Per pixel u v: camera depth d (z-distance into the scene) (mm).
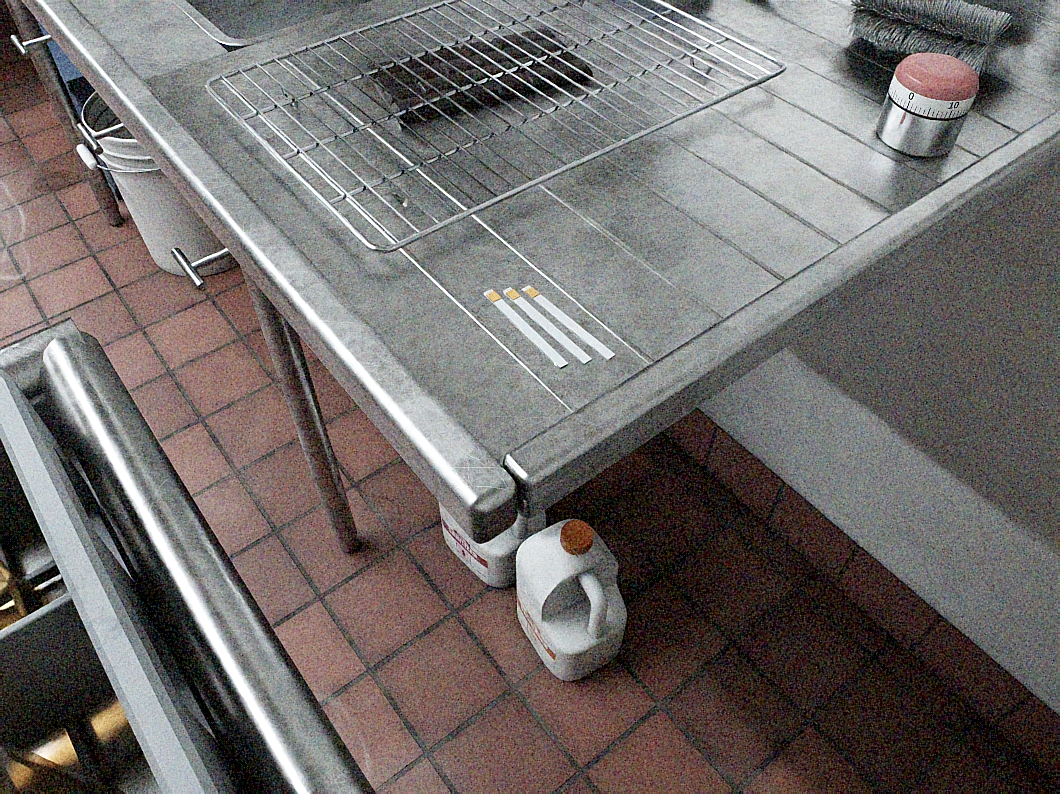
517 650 1285
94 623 280
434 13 780
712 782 1158
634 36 720
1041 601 1026
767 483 1375
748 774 1166
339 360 467
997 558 1052
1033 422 915
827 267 515
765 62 725
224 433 1559
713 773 1167
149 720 259
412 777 1159
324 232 561
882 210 585
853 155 630
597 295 522
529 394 468
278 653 326
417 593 1347
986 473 1003
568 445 422
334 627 1306
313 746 298
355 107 667
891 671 1266
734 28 767
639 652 1285
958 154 634
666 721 1215
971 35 671
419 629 1306
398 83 672
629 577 1370
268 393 1625
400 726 1206
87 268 1866
